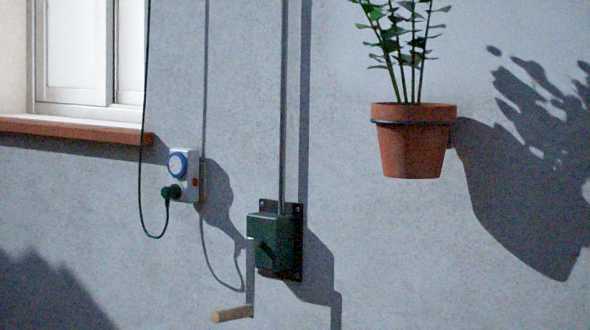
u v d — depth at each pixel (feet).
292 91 8.286
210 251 8.919
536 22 7.007
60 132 9.791
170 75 9.082
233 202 8.729
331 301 8.175
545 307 7.088
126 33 10.183
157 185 9.257
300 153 8.274
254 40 8.490
